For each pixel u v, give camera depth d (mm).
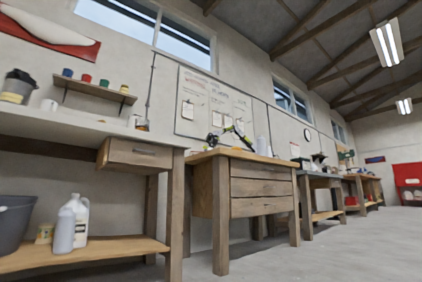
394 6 3097
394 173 5525
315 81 4338
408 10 3215
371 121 6358
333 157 4591
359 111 6381
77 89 1322
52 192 1120
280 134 3063
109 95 1433
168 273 1004
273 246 1787
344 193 4621
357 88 5139
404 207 4723
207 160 1548
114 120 1503
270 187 1632
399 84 4085
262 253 1574
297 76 4329
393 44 2535
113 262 1237
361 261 1207
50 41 1260
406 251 1371
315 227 2660
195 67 2221
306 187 2040
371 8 2998
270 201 1589
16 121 783
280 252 1569
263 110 2907
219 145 2159
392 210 4125
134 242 1105
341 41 3601
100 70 1511
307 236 1901
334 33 3410
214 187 1308
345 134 6233
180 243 1072
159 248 1008
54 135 994
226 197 1282
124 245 1017
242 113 2529
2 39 1118
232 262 1371
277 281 1002
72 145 1189
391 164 5640
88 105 1395
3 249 704
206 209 1486
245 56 2990
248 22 3008
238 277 1086
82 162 1283
